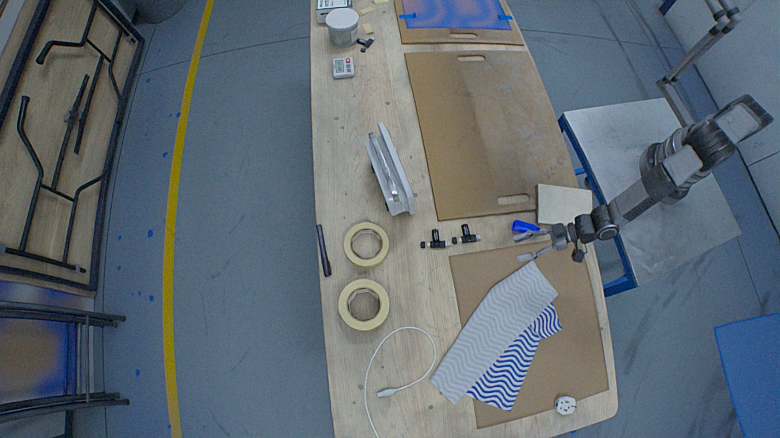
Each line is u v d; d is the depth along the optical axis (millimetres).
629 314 1631
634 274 919
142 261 1702
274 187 1818
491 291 919
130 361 1551
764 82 1731
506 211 985
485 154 1035
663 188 589
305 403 1525
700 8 2030
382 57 1150
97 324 1475
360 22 1202
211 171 1847
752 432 1421
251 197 1803
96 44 1703
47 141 1388
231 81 2023
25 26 1300
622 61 2136
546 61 2090
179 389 1523
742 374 1508
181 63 2087
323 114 1082
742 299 1639
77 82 1574
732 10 663
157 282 1672
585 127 1055
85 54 1623
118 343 1574
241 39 2131
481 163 1026
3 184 1172
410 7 1217
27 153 1282
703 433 1429
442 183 1007
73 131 1554
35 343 1233
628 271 947
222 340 1599
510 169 1022
